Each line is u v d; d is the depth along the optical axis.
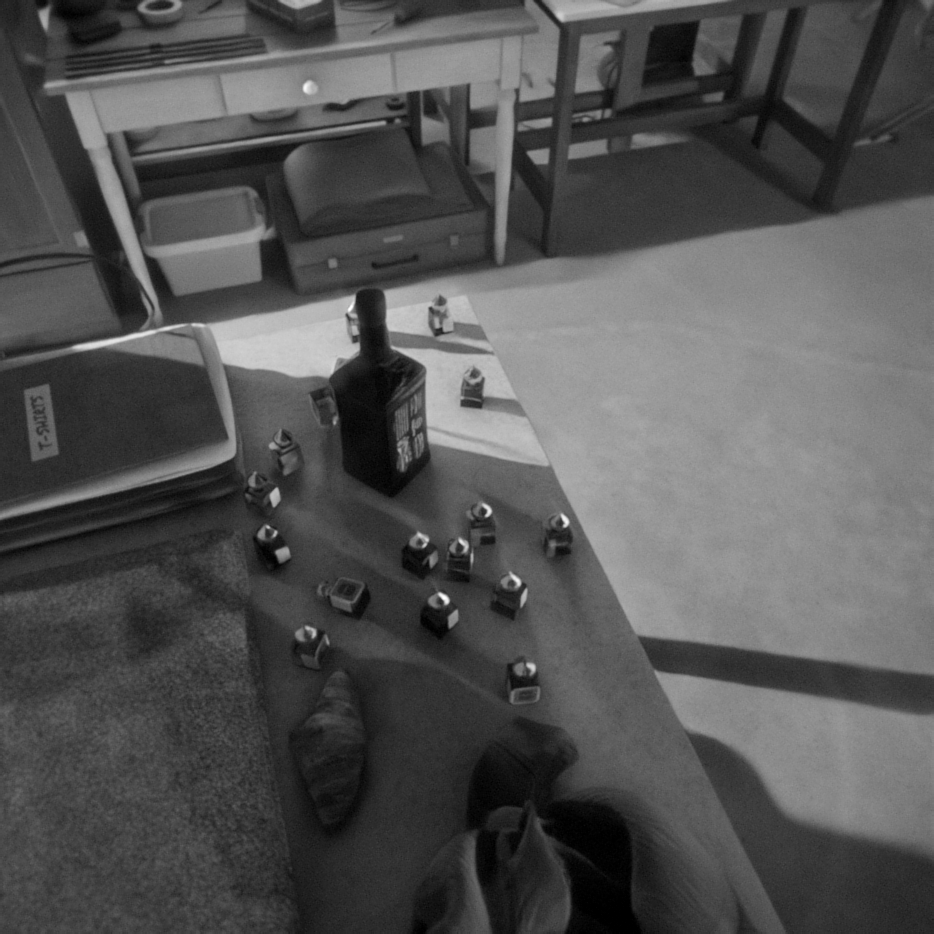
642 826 0.687
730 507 2.113
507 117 2.403
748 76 3.303
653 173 3.185
